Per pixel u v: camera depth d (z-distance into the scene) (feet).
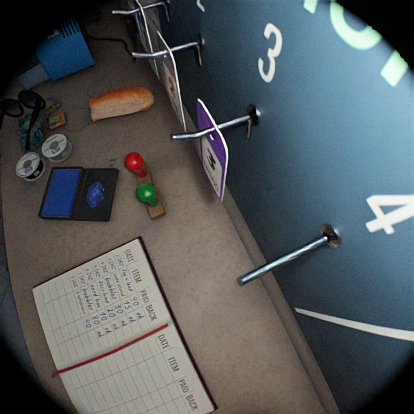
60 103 1.597
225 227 1.283
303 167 0.357
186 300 1.154
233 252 1.237
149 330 1.065
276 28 0.267
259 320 1.124
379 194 0.235
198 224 1.287
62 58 1.515
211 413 0.976
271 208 0.554
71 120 1.536
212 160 0.513
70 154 1.439
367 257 0.293
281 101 0.336
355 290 0.348
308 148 0.325
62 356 1.008
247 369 1.047
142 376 0.994
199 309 1.140
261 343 1.088
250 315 1.132
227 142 0.663
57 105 1.563
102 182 1.354
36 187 1.359
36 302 1.091
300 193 0.399
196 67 0.633
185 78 0.799
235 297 1.161
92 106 1.428
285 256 0.340
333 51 0.208
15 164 1.418
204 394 0.972
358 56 0.184
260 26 0.293
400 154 0.191
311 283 0.506
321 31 0.207
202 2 0.409
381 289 0.286
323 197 0.339
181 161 1.421
